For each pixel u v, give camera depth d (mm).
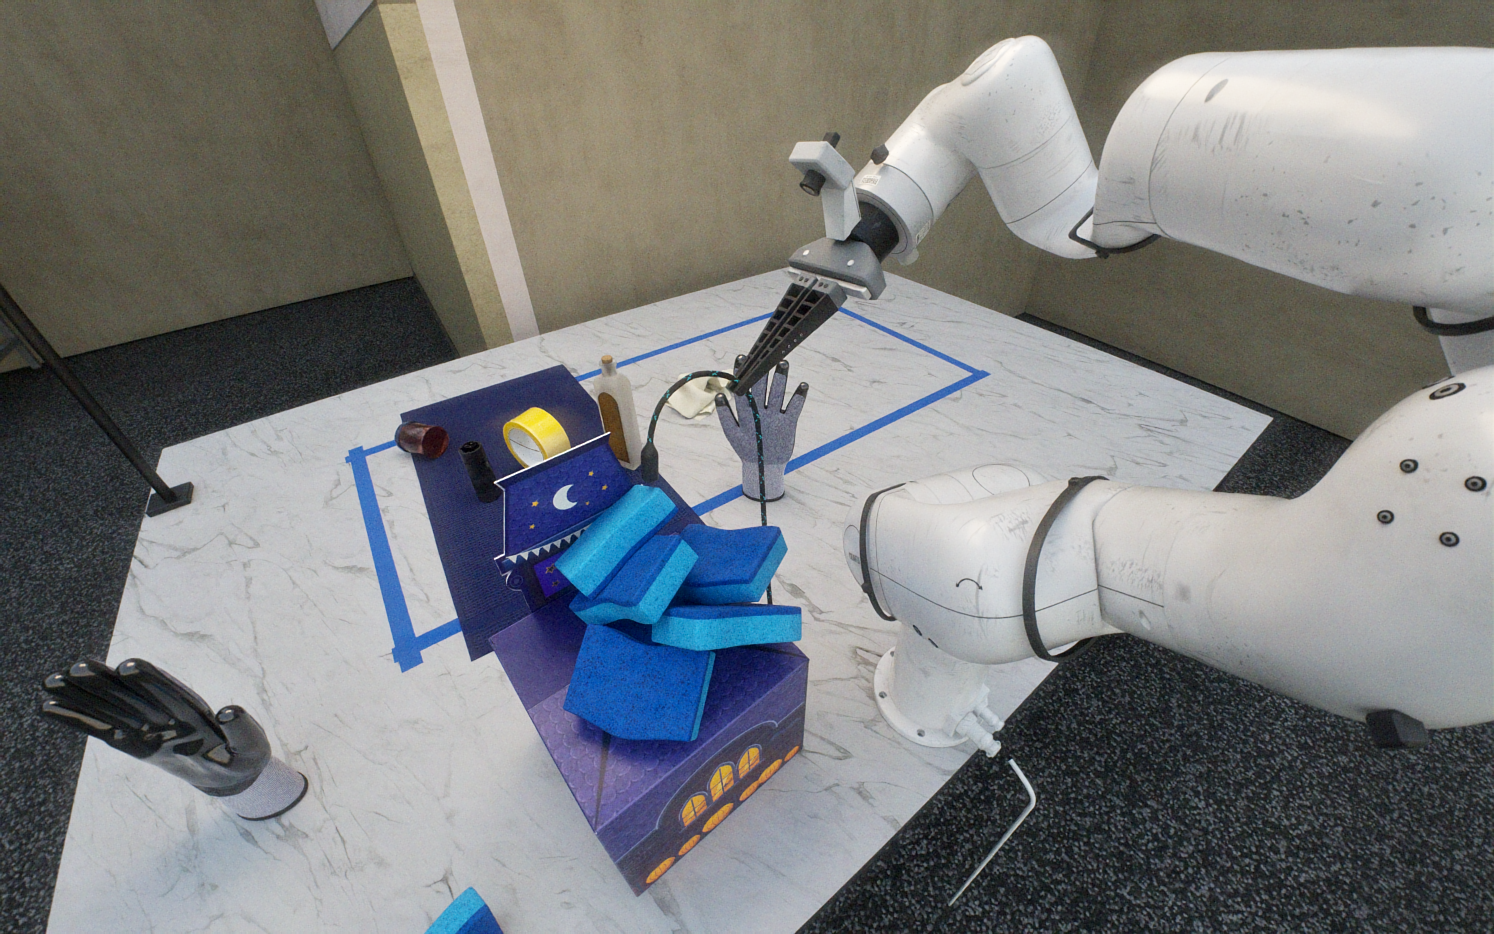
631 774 379
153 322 3150
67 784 1140
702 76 1486
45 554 1720
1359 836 1048
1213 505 242
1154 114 238
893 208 408
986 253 2701
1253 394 2410
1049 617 272
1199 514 242
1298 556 176
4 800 1105
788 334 423
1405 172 155
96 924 420
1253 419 1036
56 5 2351
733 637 389
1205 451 953
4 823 1068
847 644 654
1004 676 616
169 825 485
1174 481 888
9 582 1618
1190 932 942
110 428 768
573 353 1279
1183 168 227
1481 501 126
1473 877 974
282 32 2884
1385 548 146
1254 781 1148
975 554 280
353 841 482
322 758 542
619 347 1300
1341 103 172
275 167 3157
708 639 370
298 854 471
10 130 2450
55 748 1204
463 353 2435
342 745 553
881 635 664
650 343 1315
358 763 539
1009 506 298
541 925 435
